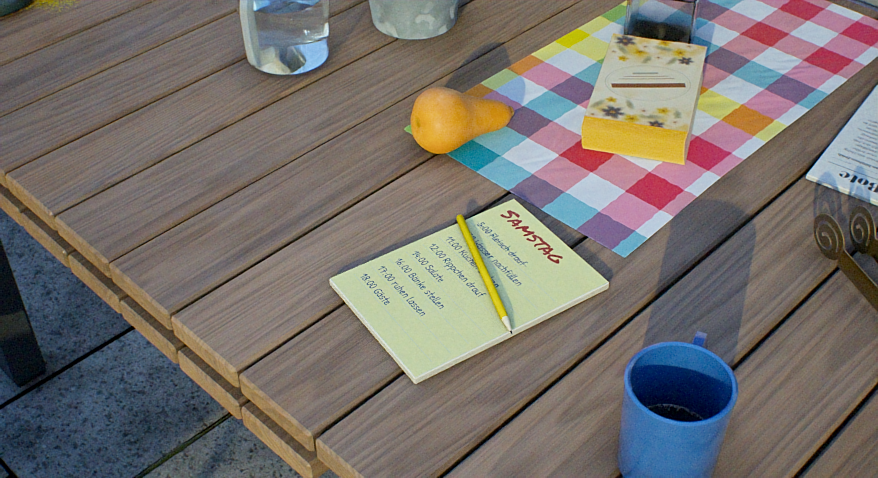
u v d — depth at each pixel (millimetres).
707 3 1416
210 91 1267
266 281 1023
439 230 1077
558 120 1217
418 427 890
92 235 1074
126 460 1787
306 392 919
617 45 1260
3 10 1391
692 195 1115
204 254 1052
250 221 1089
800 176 1151
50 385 1911
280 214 1097
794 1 1419
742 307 993
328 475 1764
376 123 1216
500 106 1182
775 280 1020
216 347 959
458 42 1346
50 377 1936
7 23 1389
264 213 1099
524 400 913
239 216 1095
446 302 989
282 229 1080
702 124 1210
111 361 1955
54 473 1767
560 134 1197
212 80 1285
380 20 1354
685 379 846
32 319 2035
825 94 1254
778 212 1095
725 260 1041
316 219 1091
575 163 1157
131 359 1958
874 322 977
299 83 1279
